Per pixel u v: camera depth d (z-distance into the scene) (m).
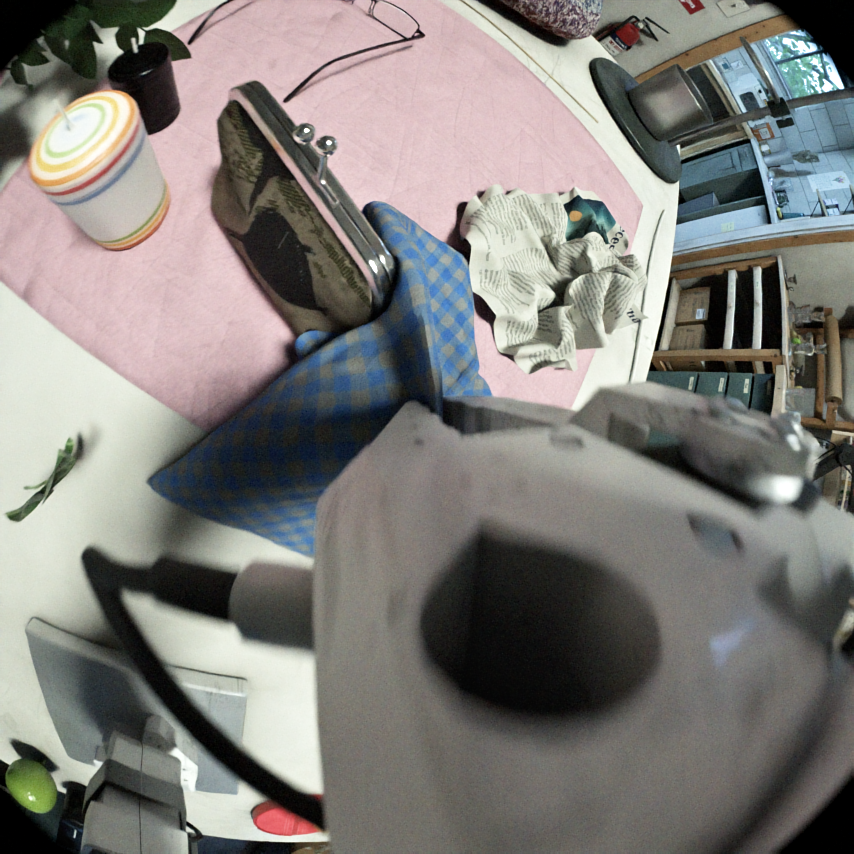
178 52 0.086
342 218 0.085
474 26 0.173
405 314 0.091
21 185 0.067
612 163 0.262
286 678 0.178
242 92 0.063
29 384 0.098
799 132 0.901
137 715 0.118
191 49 0.093
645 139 0.278
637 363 0.294
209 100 0.113
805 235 0.753
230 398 0.152
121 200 0.081
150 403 0.134
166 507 0.142
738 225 1.321
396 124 0.165
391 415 0.099
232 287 0.145
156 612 0.140
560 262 0.221
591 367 0.261
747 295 1.360
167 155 0.112
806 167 1.057
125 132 0.057
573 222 0.231
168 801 0.069
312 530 0.150
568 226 0.232
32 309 0.093
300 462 0.105
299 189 0.085
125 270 0.117
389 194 0.172
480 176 0.196
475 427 0.086
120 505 0.130
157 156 0.110
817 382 1.030
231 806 0.159
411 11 0.147
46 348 0.101
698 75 1.190
